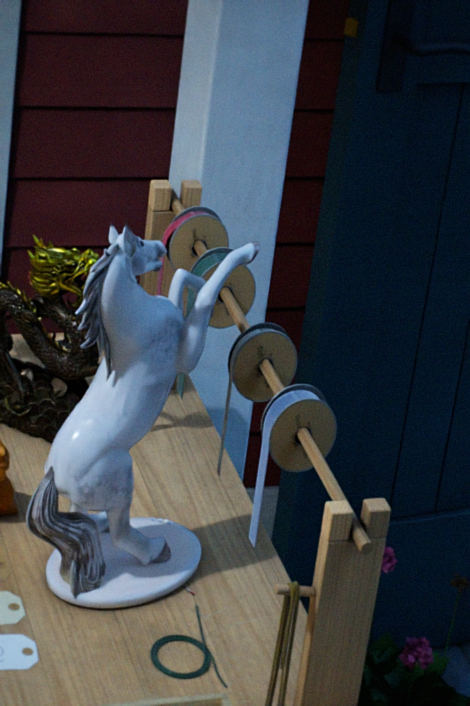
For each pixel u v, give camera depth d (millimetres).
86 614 1949
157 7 2915
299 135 3089
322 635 1798
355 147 2880
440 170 2981
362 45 2810
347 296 2990
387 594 3295
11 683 1845
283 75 2421
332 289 2972
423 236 3020
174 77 2972
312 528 3159
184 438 2246
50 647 1898
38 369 2217
